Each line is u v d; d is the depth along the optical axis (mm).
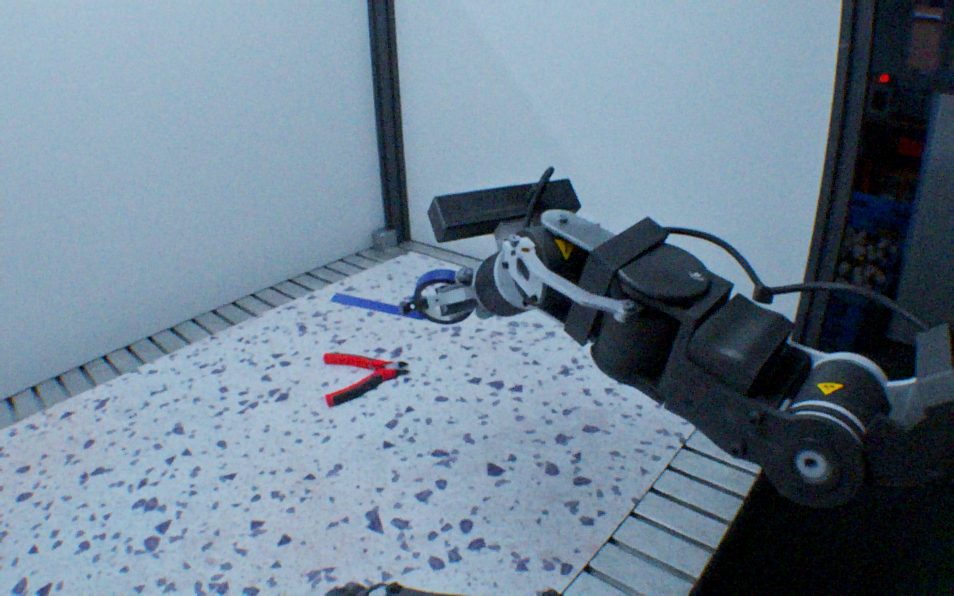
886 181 4005
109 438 649
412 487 584
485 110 1014
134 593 445
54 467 593
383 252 1224
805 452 278
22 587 433
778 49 663
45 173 705
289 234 1073
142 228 846
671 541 505
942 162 1941
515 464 613
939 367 231
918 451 239
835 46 615
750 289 810
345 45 1046
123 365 815
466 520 541
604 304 340
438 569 487
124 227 822
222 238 965
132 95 774
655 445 629
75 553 479
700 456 610
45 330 757
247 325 923
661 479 582
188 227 909
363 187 1181
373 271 1113
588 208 949
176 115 839
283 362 816
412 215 1244
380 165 1193
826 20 609
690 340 331
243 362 817
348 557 499
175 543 504
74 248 766
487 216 446
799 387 342
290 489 580
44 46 652
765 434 292
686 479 579
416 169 1185
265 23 908
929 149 2003
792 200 724
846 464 262
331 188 1120
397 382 764
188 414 699
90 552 483
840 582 1258
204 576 470
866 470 263
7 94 633
